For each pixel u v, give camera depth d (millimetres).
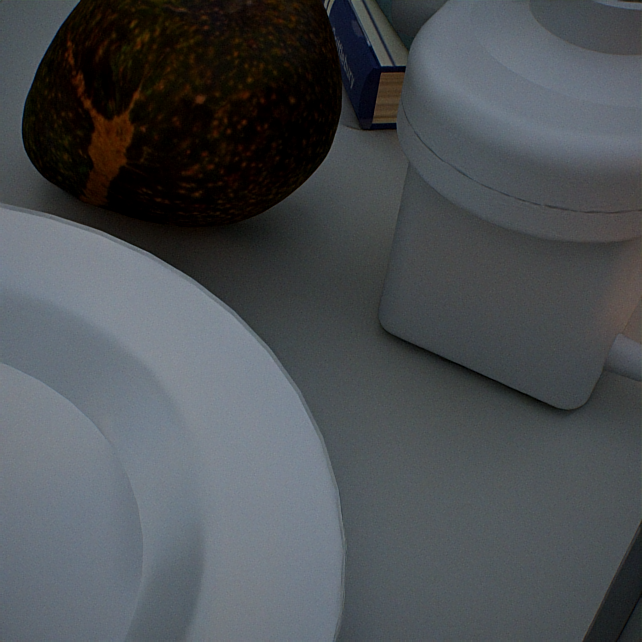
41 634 226
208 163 290
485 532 277
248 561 232
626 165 243
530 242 278
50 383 273
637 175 244
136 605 233
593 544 278
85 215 343
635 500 289
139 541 244
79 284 283
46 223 296
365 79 378
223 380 266
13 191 347
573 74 255
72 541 242
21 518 245
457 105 249
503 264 285
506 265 285
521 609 262
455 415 303
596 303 279
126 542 244
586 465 296
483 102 247
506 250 282
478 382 312
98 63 292
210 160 289
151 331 275
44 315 278
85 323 276
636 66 258
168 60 281
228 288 327
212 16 283
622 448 301
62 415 266
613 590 197
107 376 270
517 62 259
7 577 234
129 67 285
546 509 284
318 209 358
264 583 228
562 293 282
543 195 247
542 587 267
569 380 296
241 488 245
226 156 289
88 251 291
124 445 261
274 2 289
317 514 240
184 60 281
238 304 323
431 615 258
